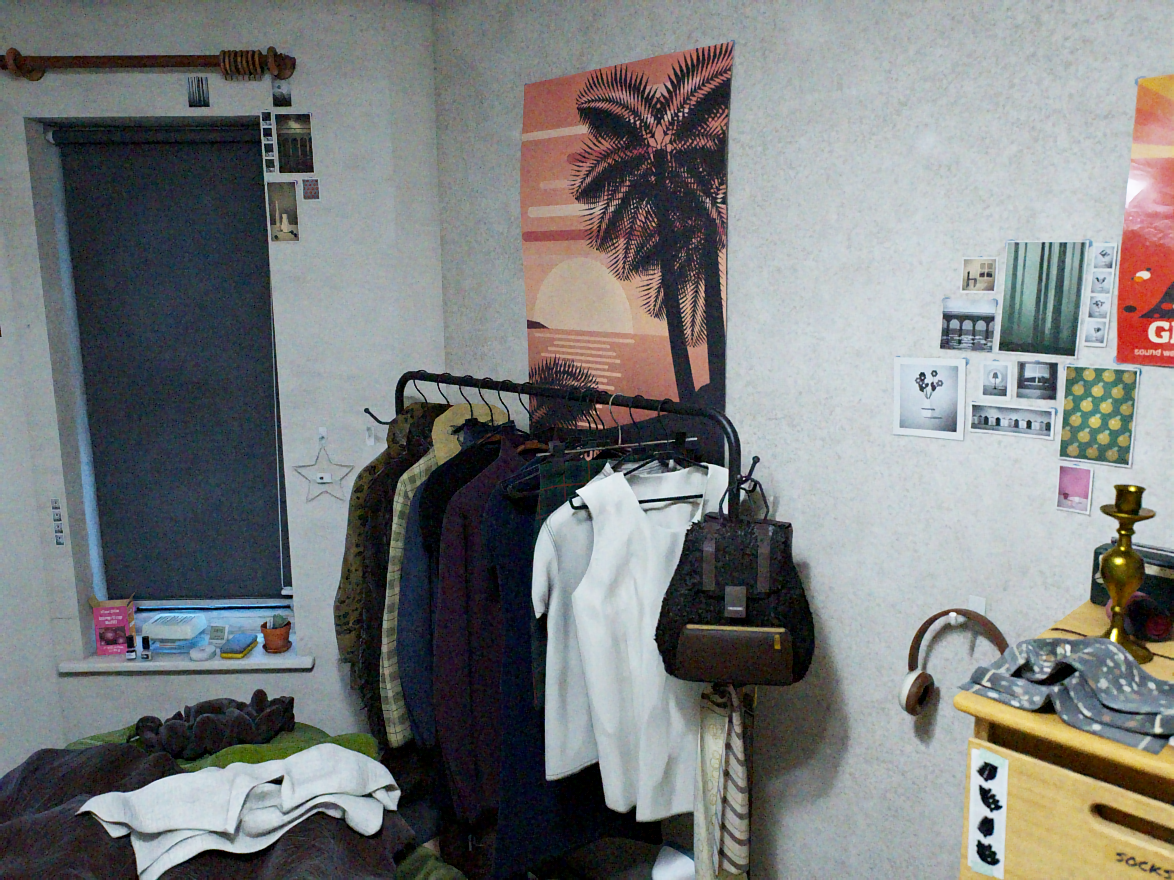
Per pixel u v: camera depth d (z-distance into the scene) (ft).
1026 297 4.874
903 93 5.204
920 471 5.426
